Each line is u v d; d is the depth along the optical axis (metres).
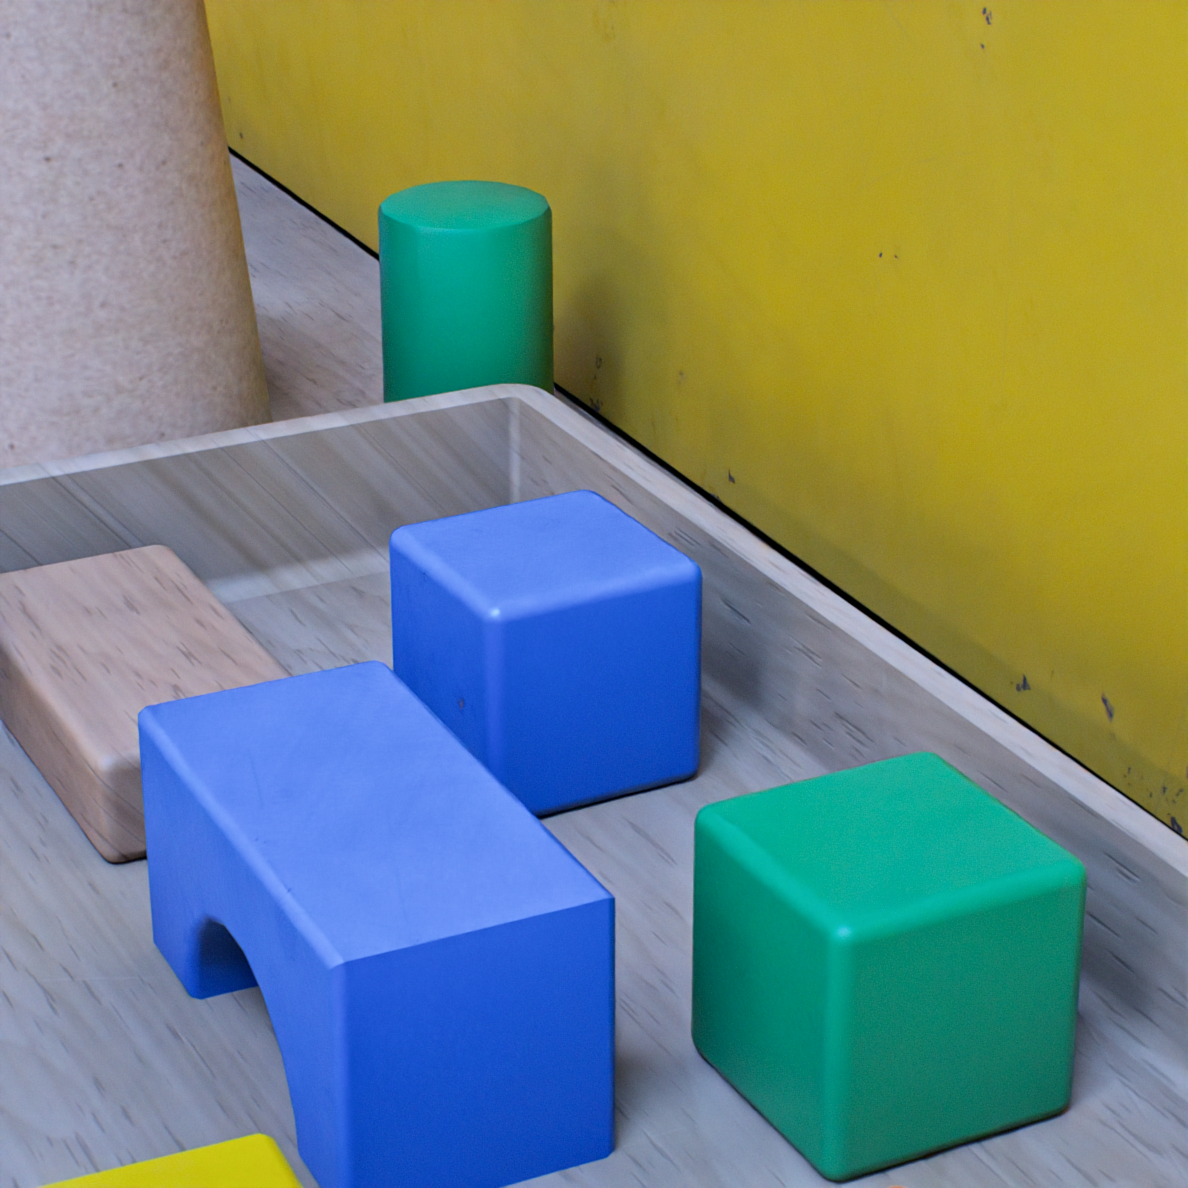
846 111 0.549
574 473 0.569
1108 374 0.487
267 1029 0.433
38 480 0.548
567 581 0.480
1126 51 0.467
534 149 0.679
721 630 0.526
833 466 0.578
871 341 0.556
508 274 0.607
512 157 0.691
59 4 0.554
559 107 0.662
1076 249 0.489
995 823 0.405
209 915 0.421
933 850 0.398
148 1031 0.432
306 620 0.563
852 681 0.487
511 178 0.693
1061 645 0.515
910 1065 0.394
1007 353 0.514
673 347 0.632
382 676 0.448
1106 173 0.478
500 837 0.402
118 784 0.470
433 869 0.394
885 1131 0.396
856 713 0.488
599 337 0.665
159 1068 0.423
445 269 0.604
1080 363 0.494
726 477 0.620
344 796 0.413
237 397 0.600
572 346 0.679
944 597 0.548
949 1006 0.393
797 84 0.563
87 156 0.564
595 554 0.490
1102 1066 0.423
